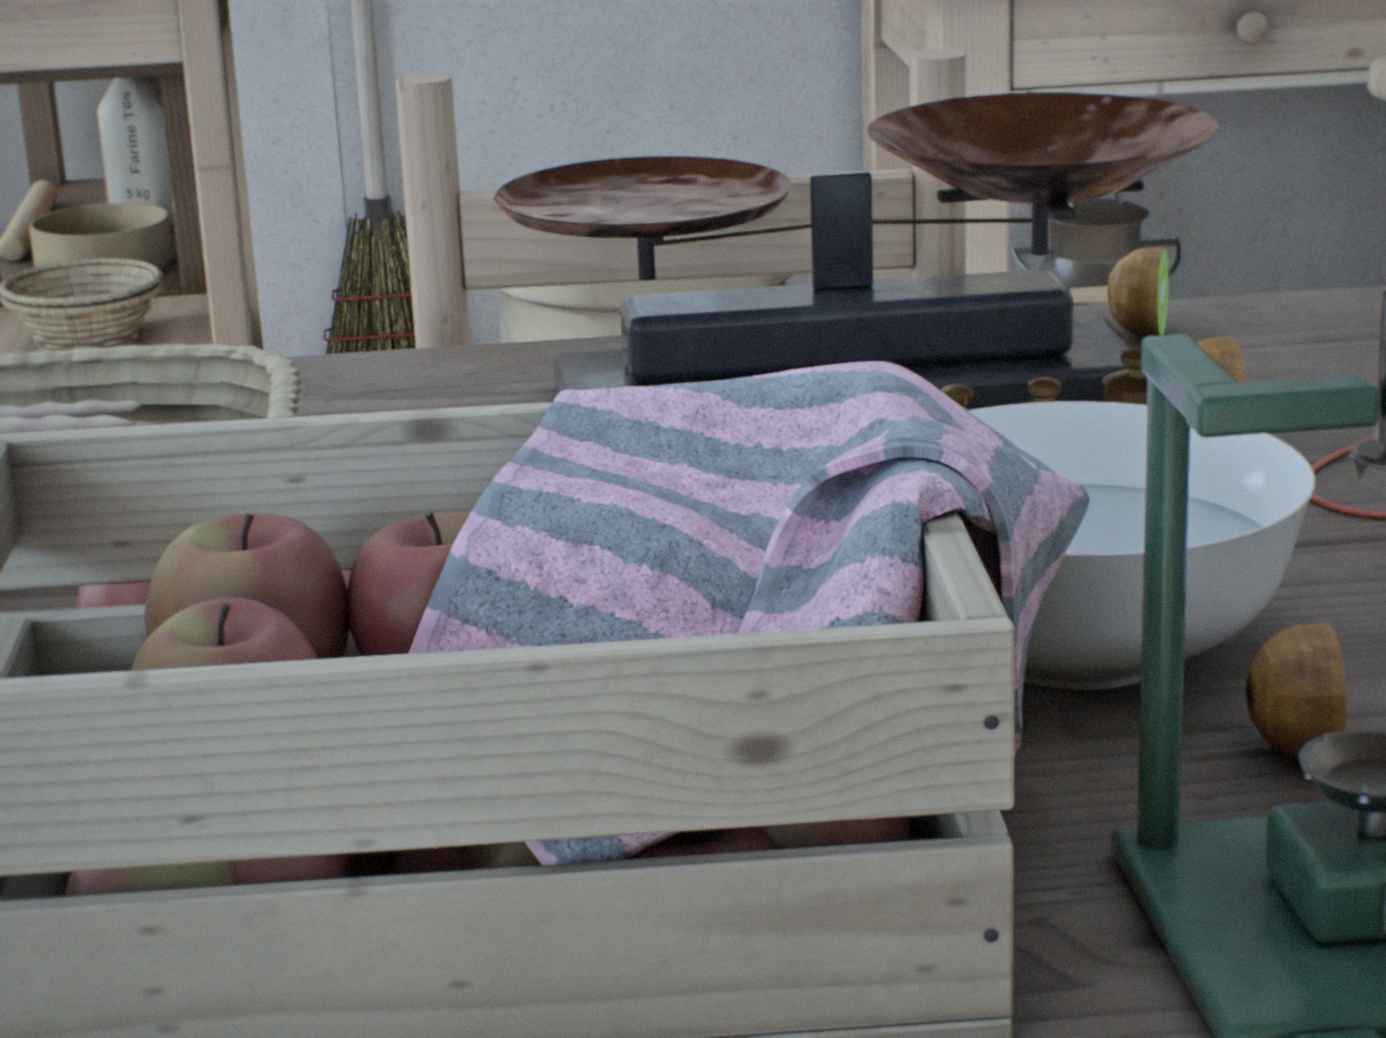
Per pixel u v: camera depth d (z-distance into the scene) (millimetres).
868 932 853
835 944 853
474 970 847
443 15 3171
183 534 968
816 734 827
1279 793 1037
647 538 952
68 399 1517
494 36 3186
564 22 3189
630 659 814
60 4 3367
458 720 817
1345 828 920
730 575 956
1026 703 1126
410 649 944
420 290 1709
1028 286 1520
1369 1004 863
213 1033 848
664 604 944
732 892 844
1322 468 1392
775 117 3257
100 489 1045
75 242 4134
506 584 944
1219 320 1662
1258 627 1195
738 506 1001
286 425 1042
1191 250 3373
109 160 4386
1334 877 889
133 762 814
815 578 941
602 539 953
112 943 835
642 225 1412
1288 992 872
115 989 841
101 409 1470
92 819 820
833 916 850
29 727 807
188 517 1052
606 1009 856
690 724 823
